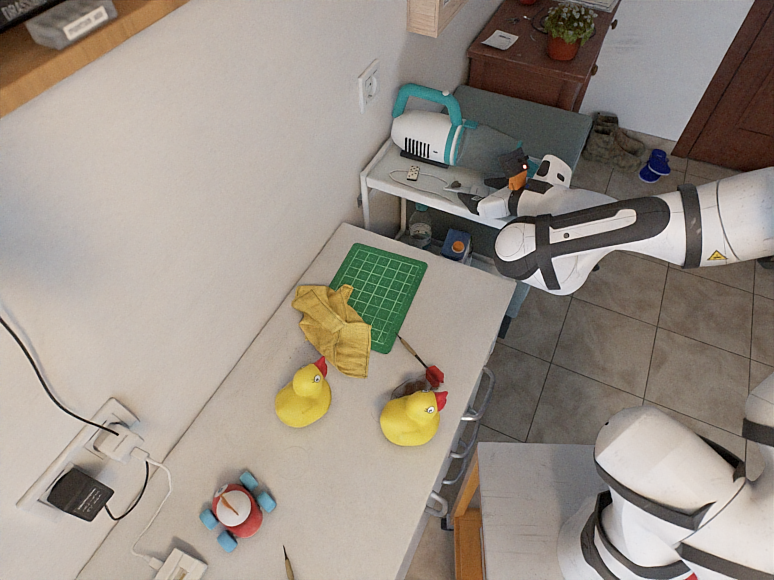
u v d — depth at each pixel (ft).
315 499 2.523
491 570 2.574
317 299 3.163
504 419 5.506
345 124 3.240
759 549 1.498
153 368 2.326
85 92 1.559
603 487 2.821
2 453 1.739
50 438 1.911
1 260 1.501
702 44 6.918
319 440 2.707
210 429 2.745
